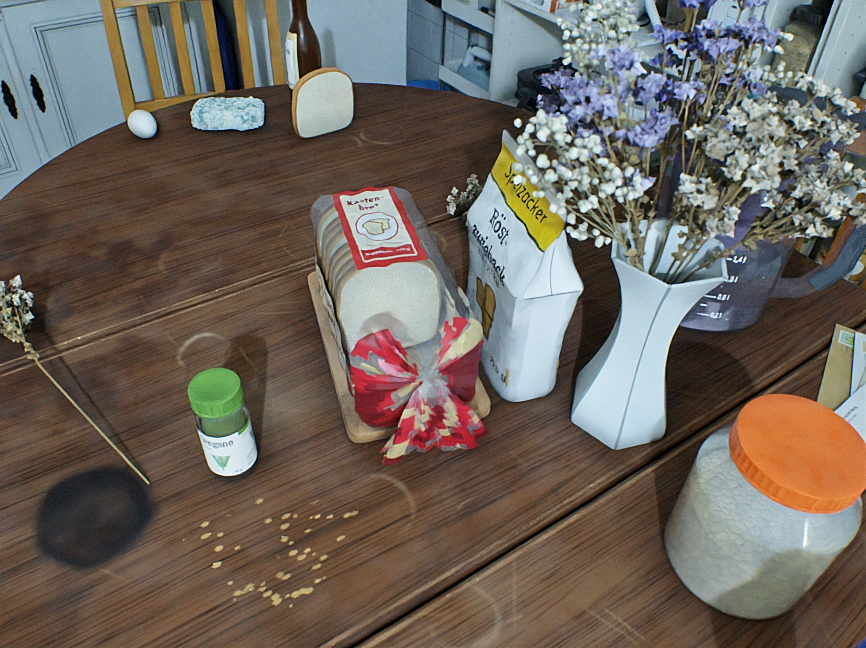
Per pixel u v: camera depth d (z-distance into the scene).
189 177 1.014
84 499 0.590
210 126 1.120
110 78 2.034
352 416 0.656
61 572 0.537
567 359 0.747
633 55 0.411
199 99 1.151
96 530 0.567
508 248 0.610
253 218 0.935
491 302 0.668
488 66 2.467
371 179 1.026
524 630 0.517
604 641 0.512
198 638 0.503
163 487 0.603
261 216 0.939
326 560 0.557
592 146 0.410
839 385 0.727
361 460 0.635
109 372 0.707
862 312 0.828
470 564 0.559
